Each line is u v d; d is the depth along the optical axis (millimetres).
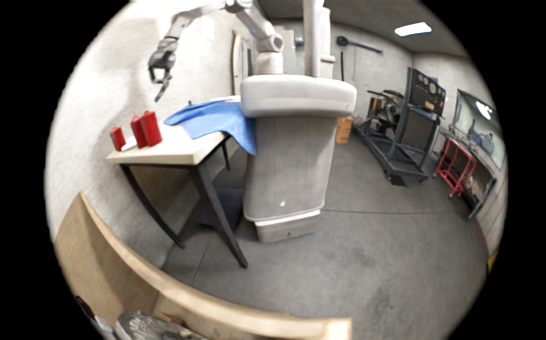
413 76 715
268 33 328
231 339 365
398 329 296
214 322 427
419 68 1671
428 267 550
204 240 916
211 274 726
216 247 881
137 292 321
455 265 386
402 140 1256
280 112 431
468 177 754
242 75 1523
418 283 495
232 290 660
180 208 966
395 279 596
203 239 922
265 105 404
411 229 875
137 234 539
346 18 1515
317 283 692
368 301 539
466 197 947
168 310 408
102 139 286
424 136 1110
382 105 1633
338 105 438
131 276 326
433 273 486
